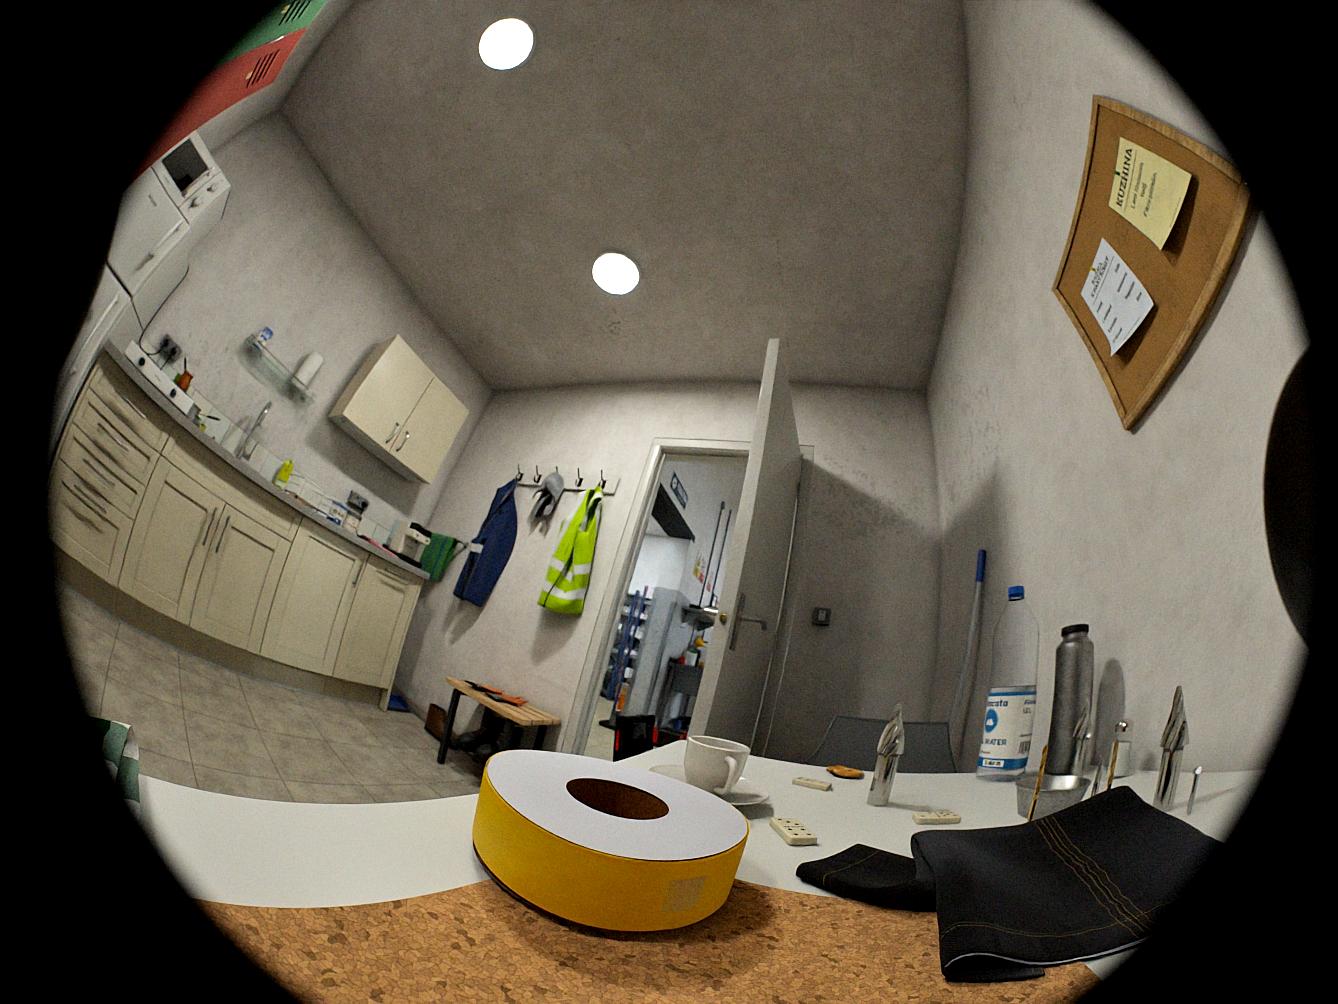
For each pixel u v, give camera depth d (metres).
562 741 1.532
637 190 1.310
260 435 1.197
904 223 1.142
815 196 1.173
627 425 2.354
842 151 0.963
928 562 1.513
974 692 0.870
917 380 1.872
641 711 3.391
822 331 1.799
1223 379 0.124
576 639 1.775
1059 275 0.489
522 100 0.906
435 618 2.049
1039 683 0.550
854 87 0.713
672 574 4.020
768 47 0.654
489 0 0.426
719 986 0.055
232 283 0.793
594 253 1.656
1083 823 0.097
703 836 0.127
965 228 1.002
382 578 1.625
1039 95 0.265
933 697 1.206
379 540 2.057
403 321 2.017
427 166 1.158
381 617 1.602
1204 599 0.159
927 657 1.326
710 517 4.791
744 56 0.705
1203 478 0.183
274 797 0.389
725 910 0.110
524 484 2.339
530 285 1.899
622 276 1.693
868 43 0.536
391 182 1.207
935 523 1.583
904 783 0.390
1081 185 0.297
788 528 1.659
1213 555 0.154
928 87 0.602
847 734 0.839
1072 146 0.270
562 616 1.853
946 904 0.077
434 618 2.051
